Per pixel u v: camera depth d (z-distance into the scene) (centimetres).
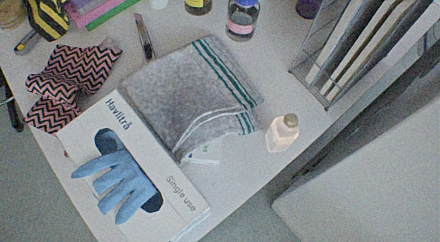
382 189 60.7
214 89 64.2
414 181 50.6
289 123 51.1
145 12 72.3
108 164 45.4
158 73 64.1
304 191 98.0
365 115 76.3
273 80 67.8
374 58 51.7
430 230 53.8
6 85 147.3
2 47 66.6
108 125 48.0
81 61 65.7
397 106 68.5
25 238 131.3
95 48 64.9
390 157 52.8
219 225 141.9
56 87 56.7
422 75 41.6
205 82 64.7
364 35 46.7
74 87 57.0
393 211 61.7
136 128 48.1
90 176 44.9
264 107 65.4
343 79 58.3
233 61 67.2
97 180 44.3
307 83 68.2
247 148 61.9
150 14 72.2
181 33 70.7
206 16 73.0
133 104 62.2
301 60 67.6
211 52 67.4
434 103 37.9
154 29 70.6
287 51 70.9
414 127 43.7
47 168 144.7
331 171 75.0
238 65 67.9
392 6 41.8
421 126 42.3
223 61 66.8
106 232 54.1
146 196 44.8
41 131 60.0
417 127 43.2
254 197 147.7
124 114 48.8
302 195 101.6
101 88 64.4
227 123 58.9
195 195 45.1
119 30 70.0
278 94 66.7
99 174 45.2
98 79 64.4
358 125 67.4
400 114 54.1
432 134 41.2
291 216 127.0
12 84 63.3
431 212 50.8
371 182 62.8
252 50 70.3
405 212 58.1
